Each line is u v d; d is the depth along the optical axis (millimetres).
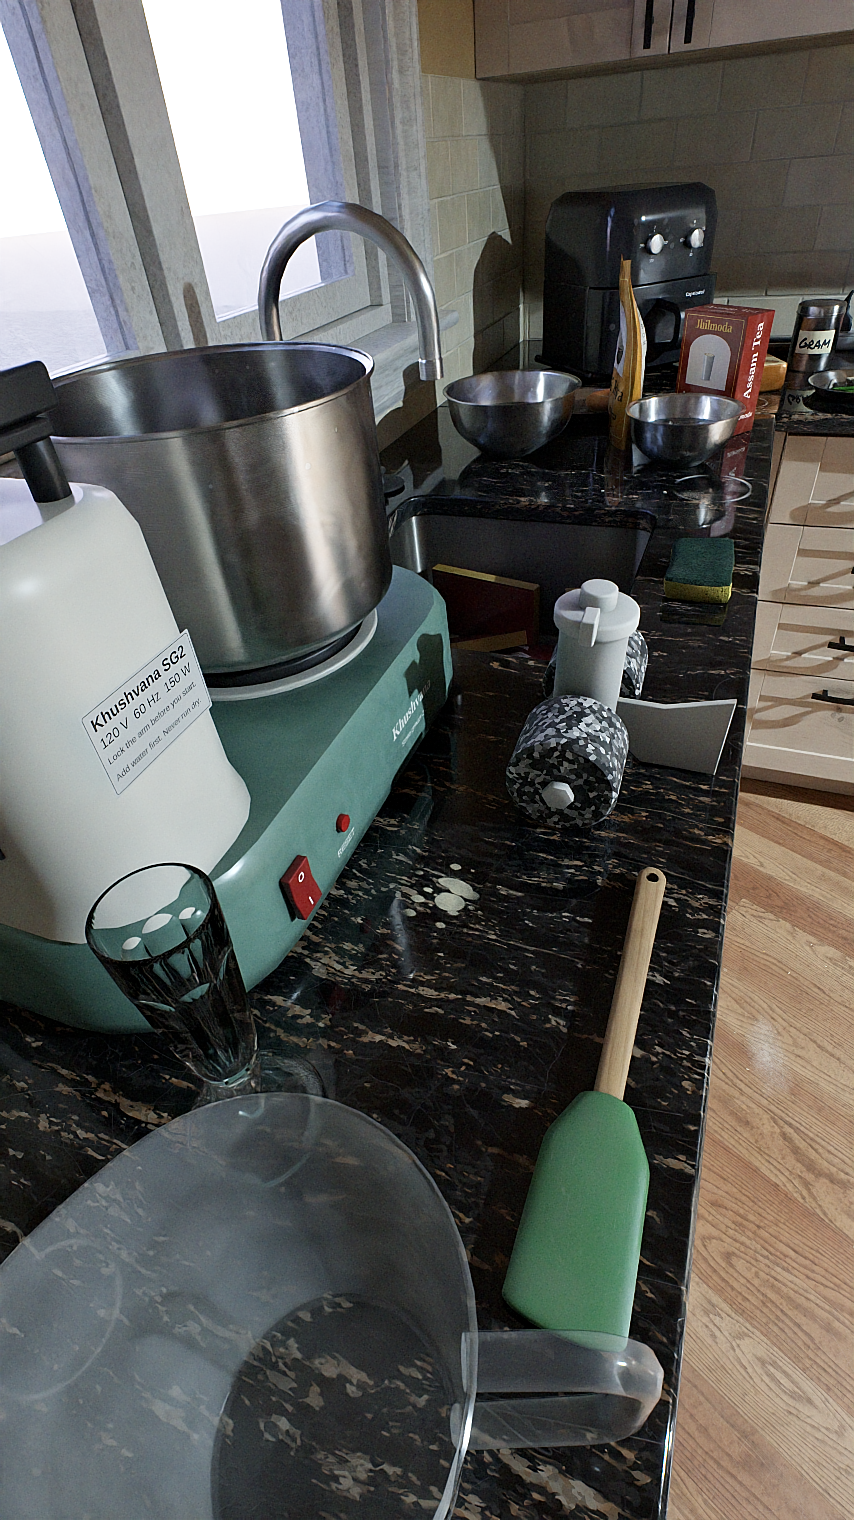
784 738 1680
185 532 420
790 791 1840
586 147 1603
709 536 898
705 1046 400
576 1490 272
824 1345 1006
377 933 475
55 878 341
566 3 1251
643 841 519
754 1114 1248
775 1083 1285
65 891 347
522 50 1303
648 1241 332
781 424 1261
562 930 466
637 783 566
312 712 499
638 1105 379
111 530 305
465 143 1350
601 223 1316
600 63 1293
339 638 551
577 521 1024
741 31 1194
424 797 572
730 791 552
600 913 474
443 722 646
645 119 1541
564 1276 315
